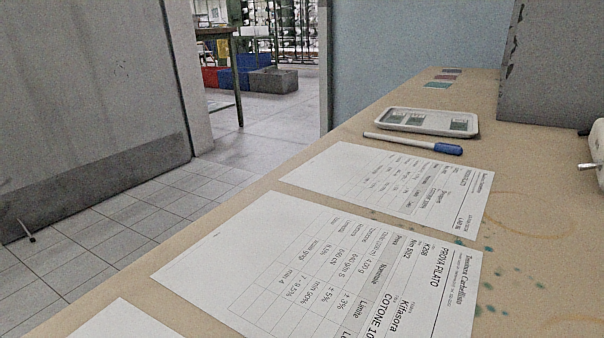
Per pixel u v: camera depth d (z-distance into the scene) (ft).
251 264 0.769
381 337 0.579
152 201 5.853
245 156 7.682
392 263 0.755
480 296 0.656
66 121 5.108
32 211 4.946
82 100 5.246
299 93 14.159
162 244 0.853
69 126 5.161
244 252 0.811
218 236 0.875
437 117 1.797
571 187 1.051
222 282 0.718
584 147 1.363
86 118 5.359
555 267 0.720
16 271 4.215
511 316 0.608
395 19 4.172
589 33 1.407
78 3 4.889
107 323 0.623
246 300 0.669
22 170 4.728
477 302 0.642
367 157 1.339
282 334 0.592
